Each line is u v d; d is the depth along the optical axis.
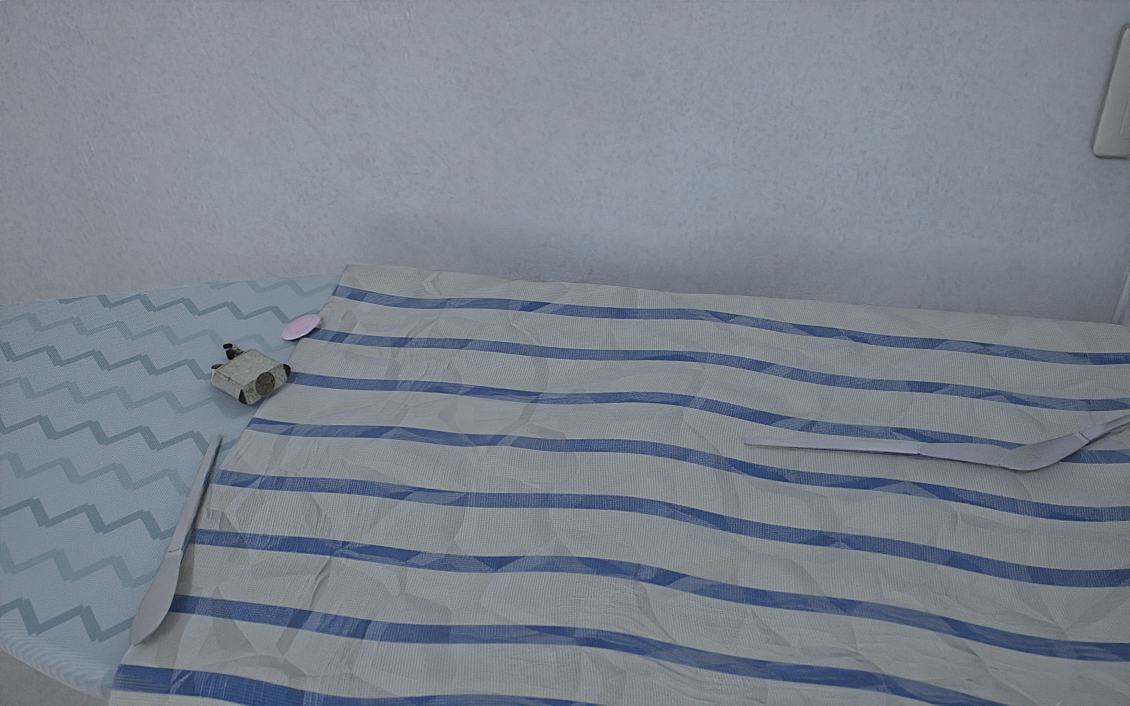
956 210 0.815
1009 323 0.787
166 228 0.932
